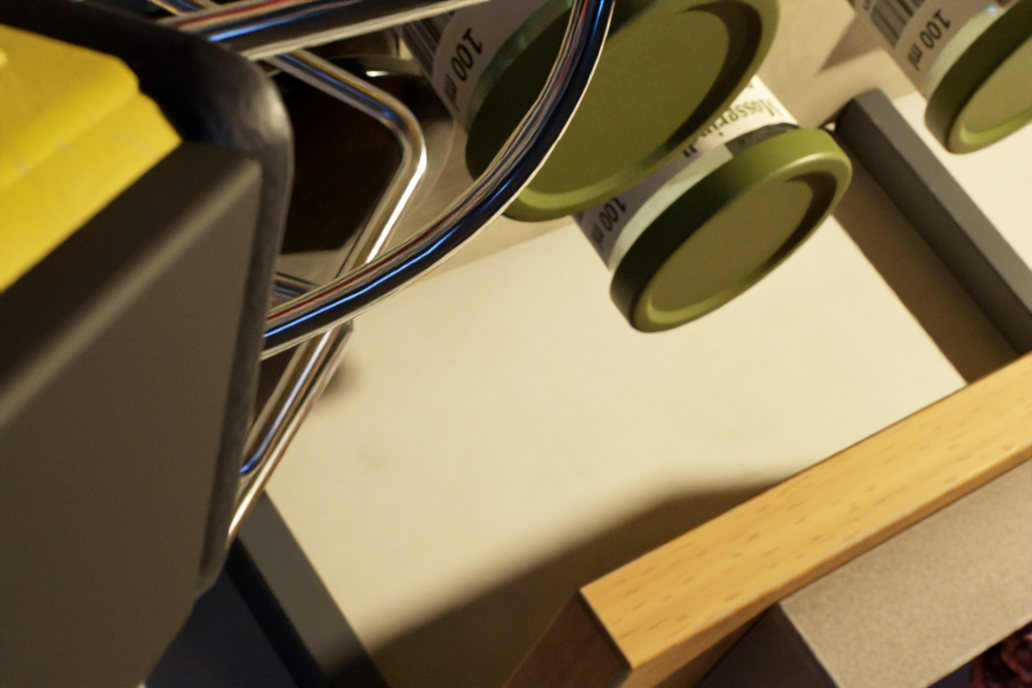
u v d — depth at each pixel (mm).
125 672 61
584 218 438
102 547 55
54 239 51
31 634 50
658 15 312
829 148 423
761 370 586
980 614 363
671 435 561
